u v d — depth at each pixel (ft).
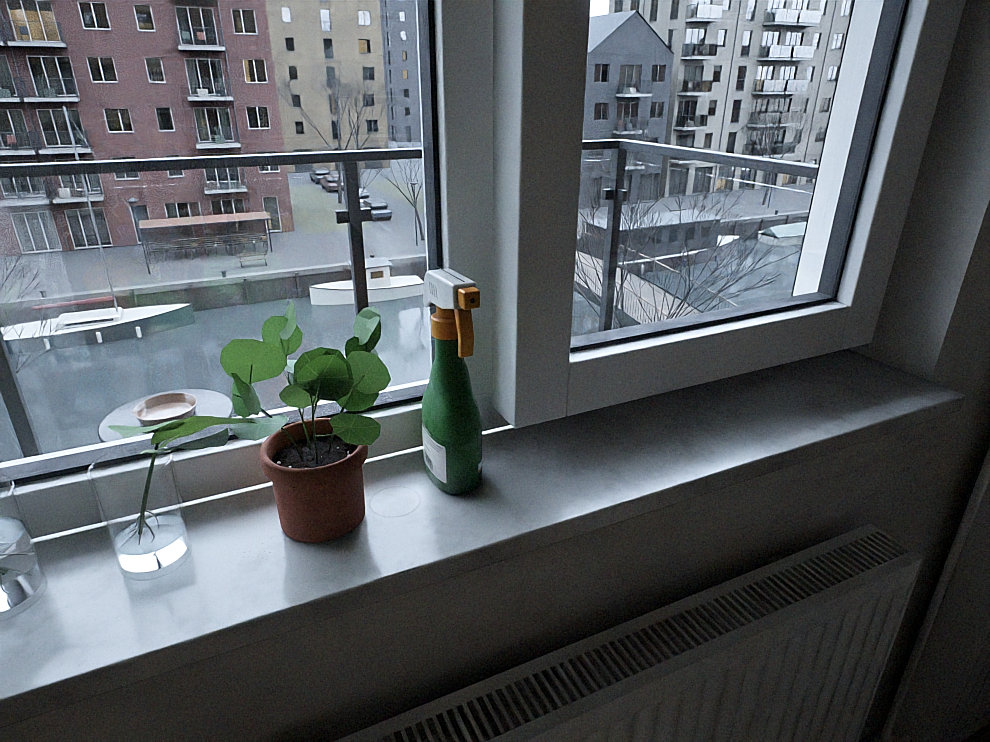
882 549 2.848
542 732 2.048
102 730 1.760
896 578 2.764
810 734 3.055
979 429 3.360
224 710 1.916
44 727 1.682
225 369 1.675
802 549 3.041
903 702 4.017
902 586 2.852
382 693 2.180
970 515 3.374
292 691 2.003
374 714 2.202
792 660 2.649
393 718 2.091
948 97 2.686
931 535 3.600
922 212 2.860
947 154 2.727
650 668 2.270
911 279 2.956
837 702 3.027
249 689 1.927
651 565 2.570
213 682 1.860
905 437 3.059
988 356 3.107
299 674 1.989
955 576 3.575
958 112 2.662
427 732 2.047
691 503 2.529
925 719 3.902
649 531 2.480
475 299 1.793
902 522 3.385
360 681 2.114
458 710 2.154
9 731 1.643
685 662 2.294
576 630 2.518
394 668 2.160
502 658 2.386
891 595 2.824
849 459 2.916
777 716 2.790
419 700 2.275
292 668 1.968
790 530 2.929
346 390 1.669
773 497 2.765
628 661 2.308
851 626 2.767
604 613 2.555
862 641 2.876
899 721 4.068
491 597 2.234
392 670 2.159
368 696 2.156
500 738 2.029
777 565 2.752
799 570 2.726
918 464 3.218
